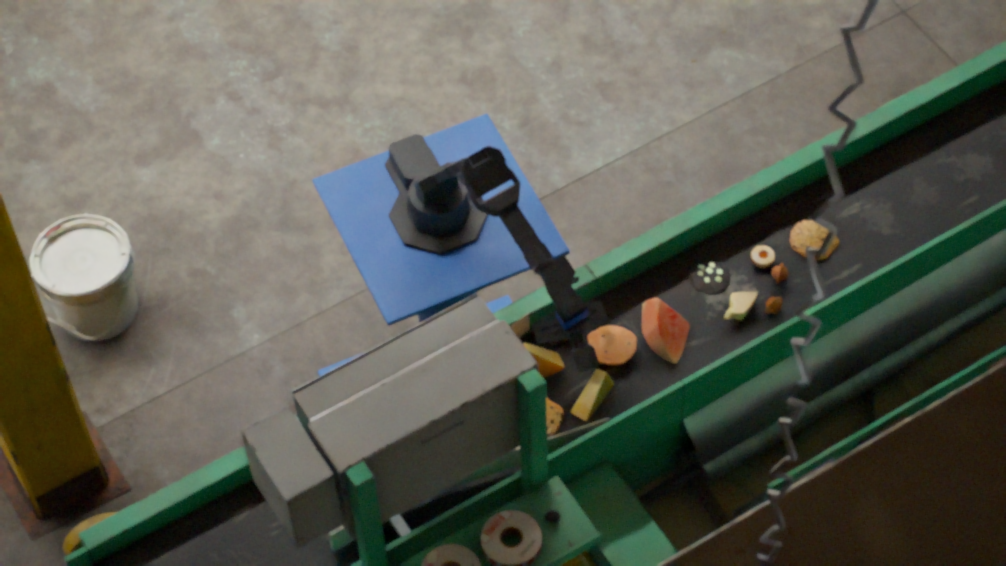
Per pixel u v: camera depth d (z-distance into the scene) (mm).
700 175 5669
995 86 4715
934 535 1116
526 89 5862
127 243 5288
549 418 4214
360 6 6061
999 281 4516
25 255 5582
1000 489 1131
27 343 4584
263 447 3722
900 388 4497
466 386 3771
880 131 4582
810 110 5788
